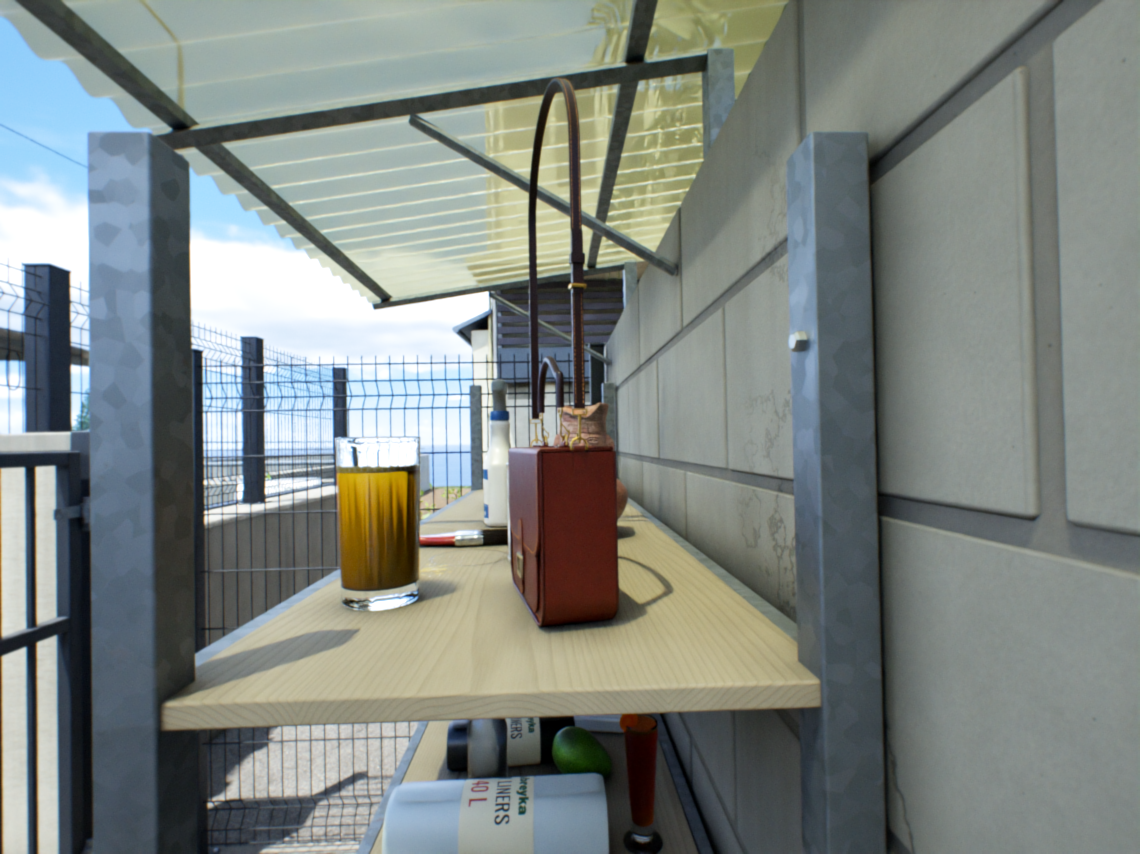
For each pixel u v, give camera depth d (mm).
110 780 299
